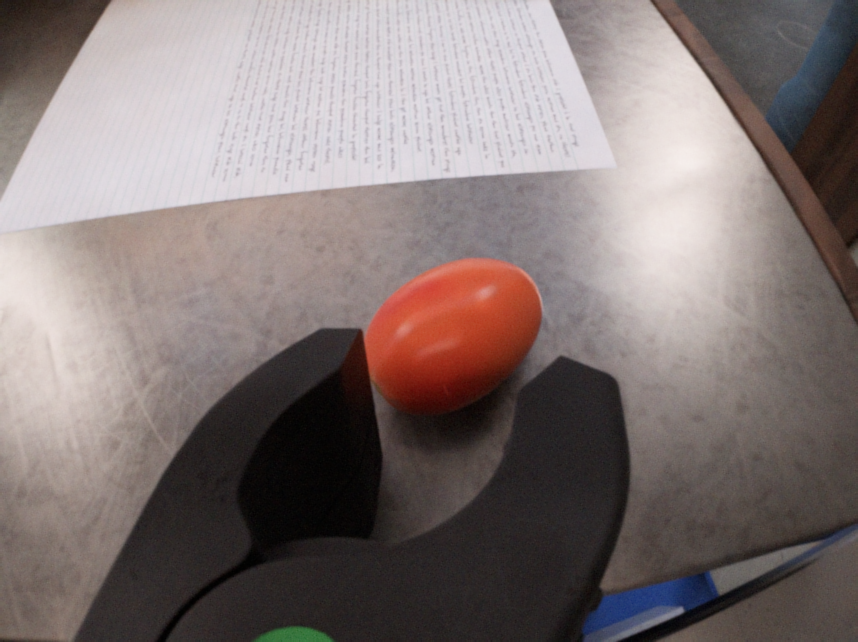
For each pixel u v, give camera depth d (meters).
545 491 0.088
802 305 0.221
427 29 0.335
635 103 0.291
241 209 0.262
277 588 0.074
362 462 0.151
